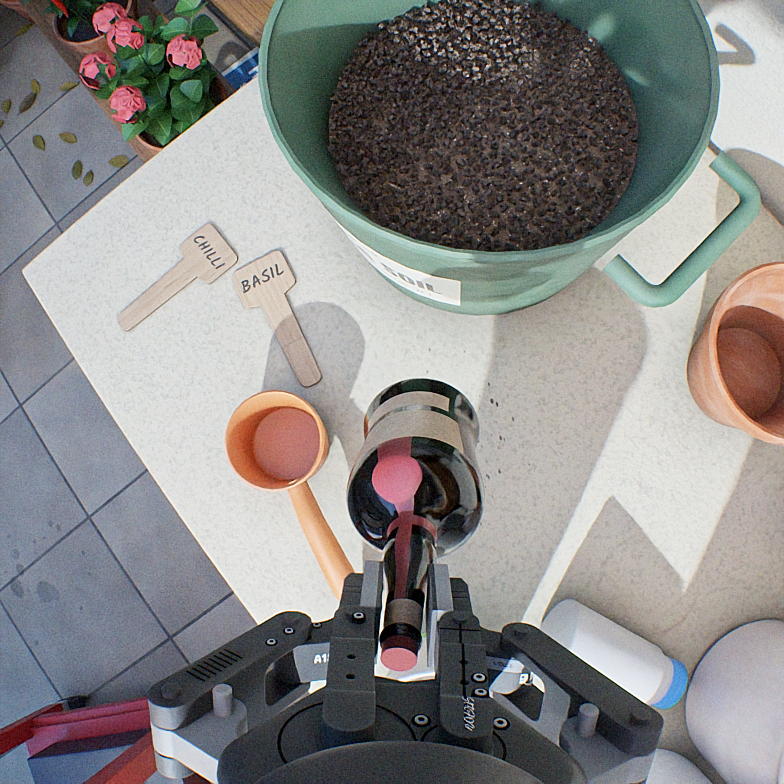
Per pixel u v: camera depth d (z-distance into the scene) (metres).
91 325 0.577
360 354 0.533
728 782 0.370
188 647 1.379
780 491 0.461
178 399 0.553
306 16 0.392
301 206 0.561
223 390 0.548
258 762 0.134
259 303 0.550
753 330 0.474
